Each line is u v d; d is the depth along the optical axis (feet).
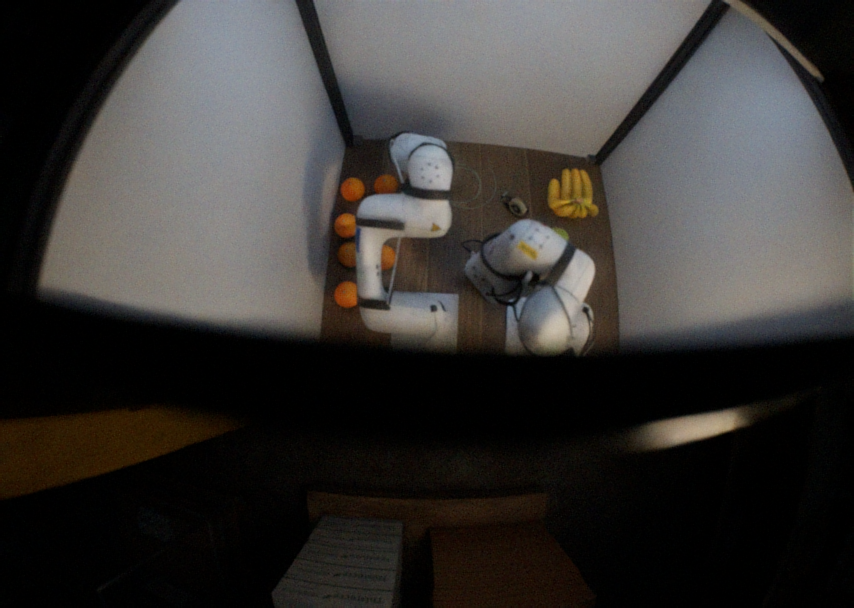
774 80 0.764
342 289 2.759
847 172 0.436
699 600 3.640
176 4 0.566
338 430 0.247
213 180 1.191
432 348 0.259
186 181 1.012
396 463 4.817
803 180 0.776
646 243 2.445
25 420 0.992
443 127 3.063
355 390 0.274
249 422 0.248
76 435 1.472
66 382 5.027
